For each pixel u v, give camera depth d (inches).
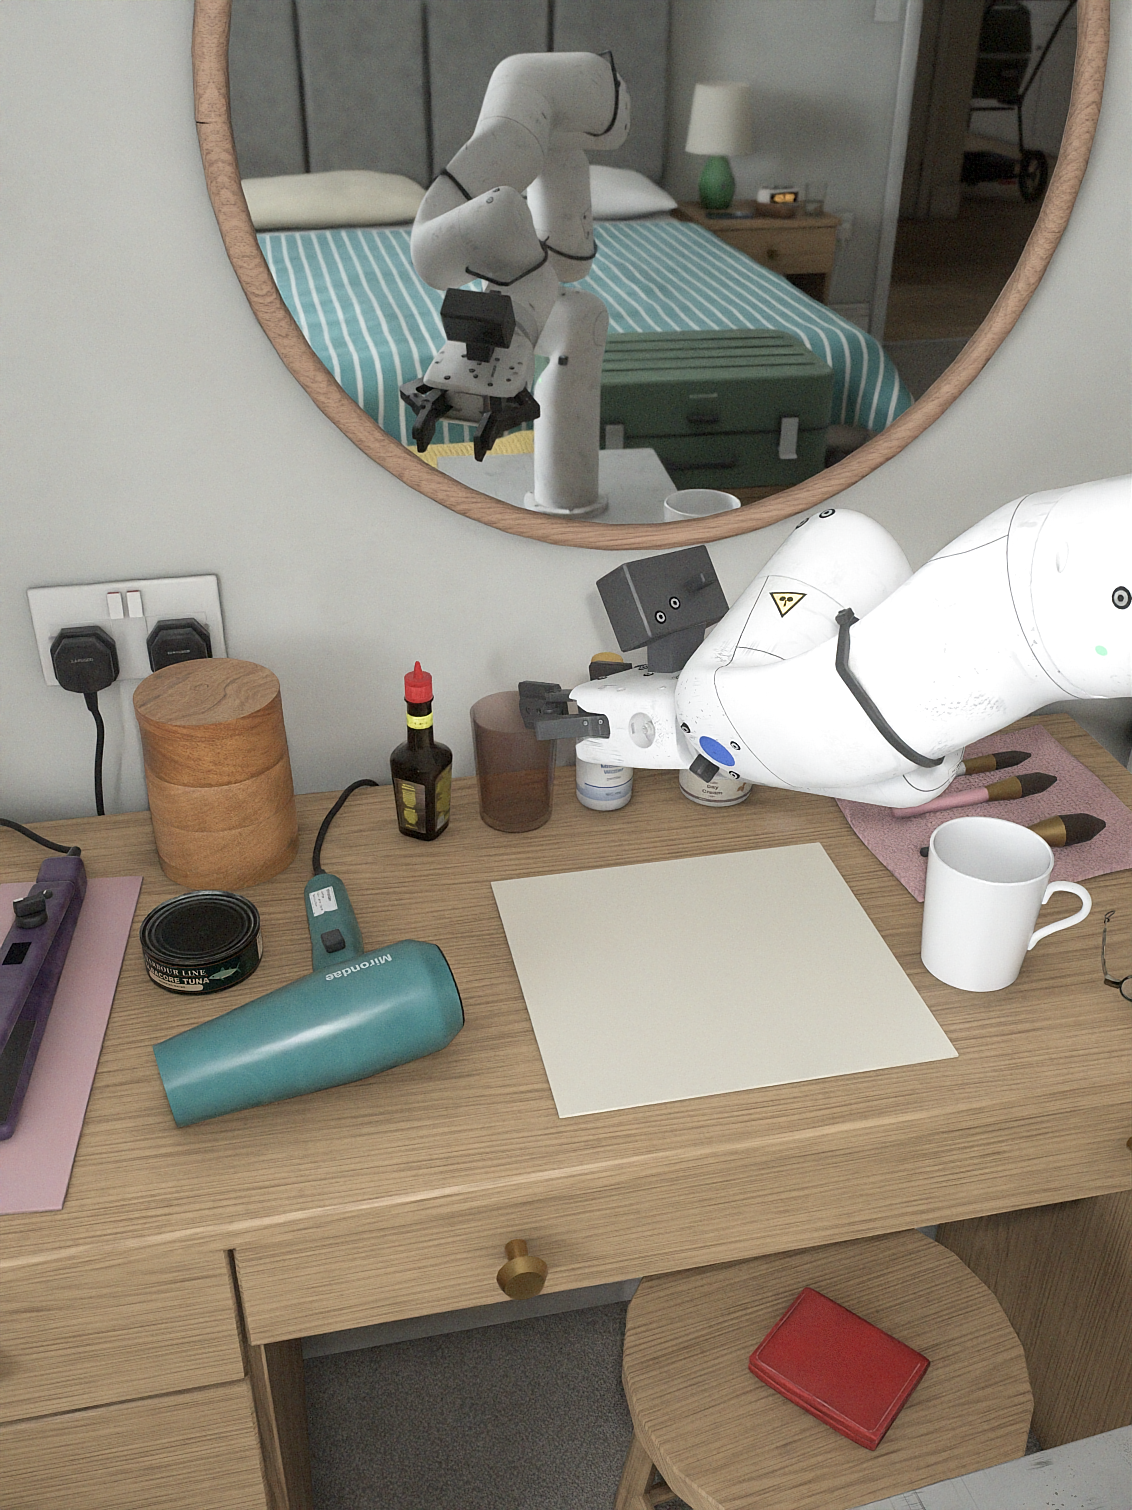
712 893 44.17
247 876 44.17
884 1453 41.43
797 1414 42.48
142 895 43.99
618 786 47.81
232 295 41.35
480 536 46.79
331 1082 35.85
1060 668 21.27
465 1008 39.62
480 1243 36.01
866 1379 42.72
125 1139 35.30
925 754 23.76
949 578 22.28
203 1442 37.55
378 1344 64.76
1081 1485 31.95
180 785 42.35
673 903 43.71
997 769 50.33
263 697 42.64
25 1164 34.42
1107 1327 54.39
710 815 48.17
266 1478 39.21
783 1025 38.97
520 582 47.94
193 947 39.98
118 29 37.40
